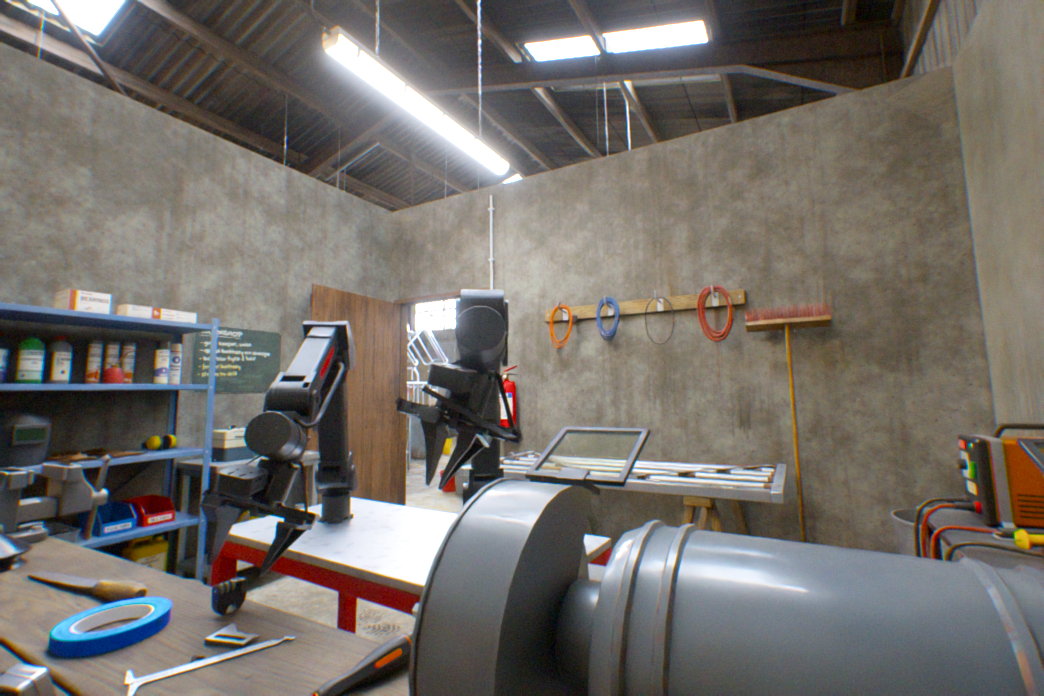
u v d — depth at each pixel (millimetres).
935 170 2687
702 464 2931
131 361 2641
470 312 597
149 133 2957
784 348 2964
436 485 6213
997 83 2170
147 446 2795
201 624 642
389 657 517
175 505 2936
